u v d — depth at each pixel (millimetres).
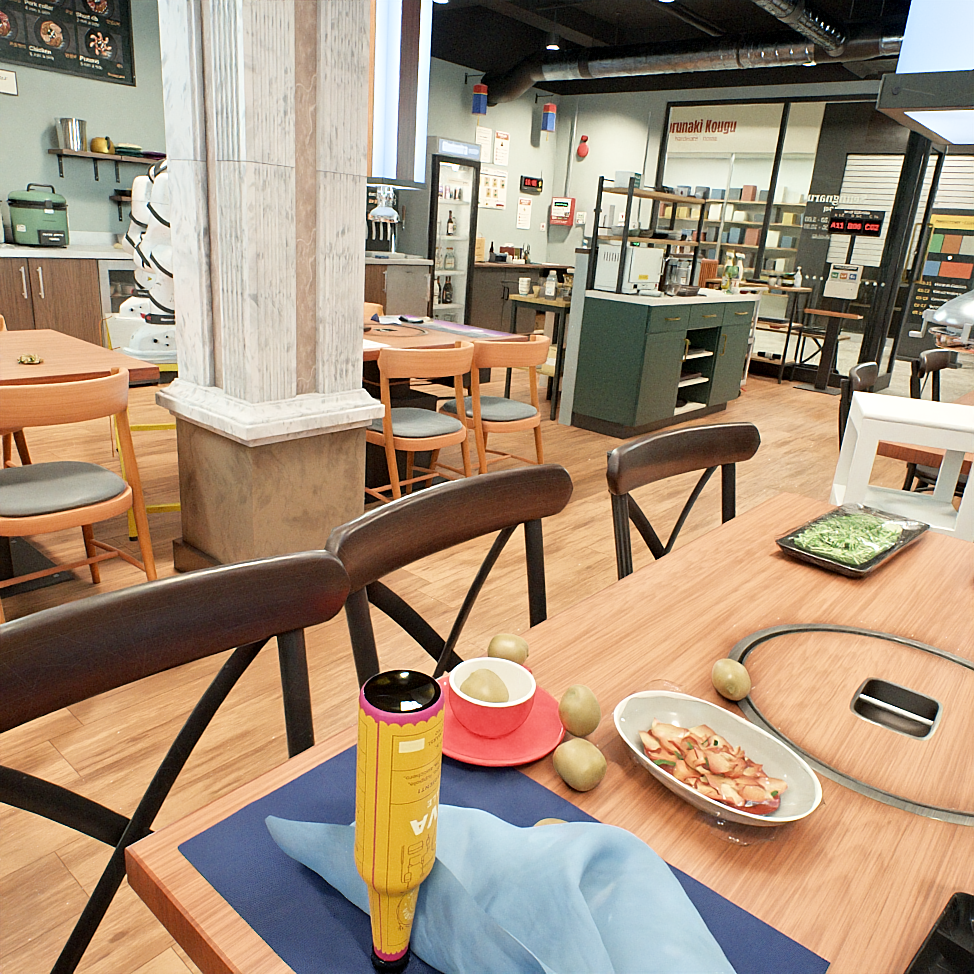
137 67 5358
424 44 3246
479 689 795
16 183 4994
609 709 873
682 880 646
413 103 3273
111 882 759
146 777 1756
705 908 621
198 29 2149
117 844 766
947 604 1208
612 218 8641
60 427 4296
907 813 747
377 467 3607
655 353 4850
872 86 6780
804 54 5883
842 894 646
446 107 7556
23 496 2086
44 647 657
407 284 6921
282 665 838
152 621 725
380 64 3151
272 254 2228
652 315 4696
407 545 1003
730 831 706
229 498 2466
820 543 1327
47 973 1299
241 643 792
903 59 691
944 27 667
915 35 681
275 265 2241
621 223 8604
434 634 1117
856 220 6829
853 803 754
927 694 956
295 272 2307
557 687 907
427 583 2800
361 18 2244
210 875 615
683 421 5599
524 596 2760
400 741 462
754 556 1335
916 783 792
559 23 7370
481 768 760
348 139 2312
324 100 2228
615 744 814
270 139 2130
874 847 701
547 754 790
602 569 3033
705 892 636
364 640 951
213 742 1887
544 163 8880
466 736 793
